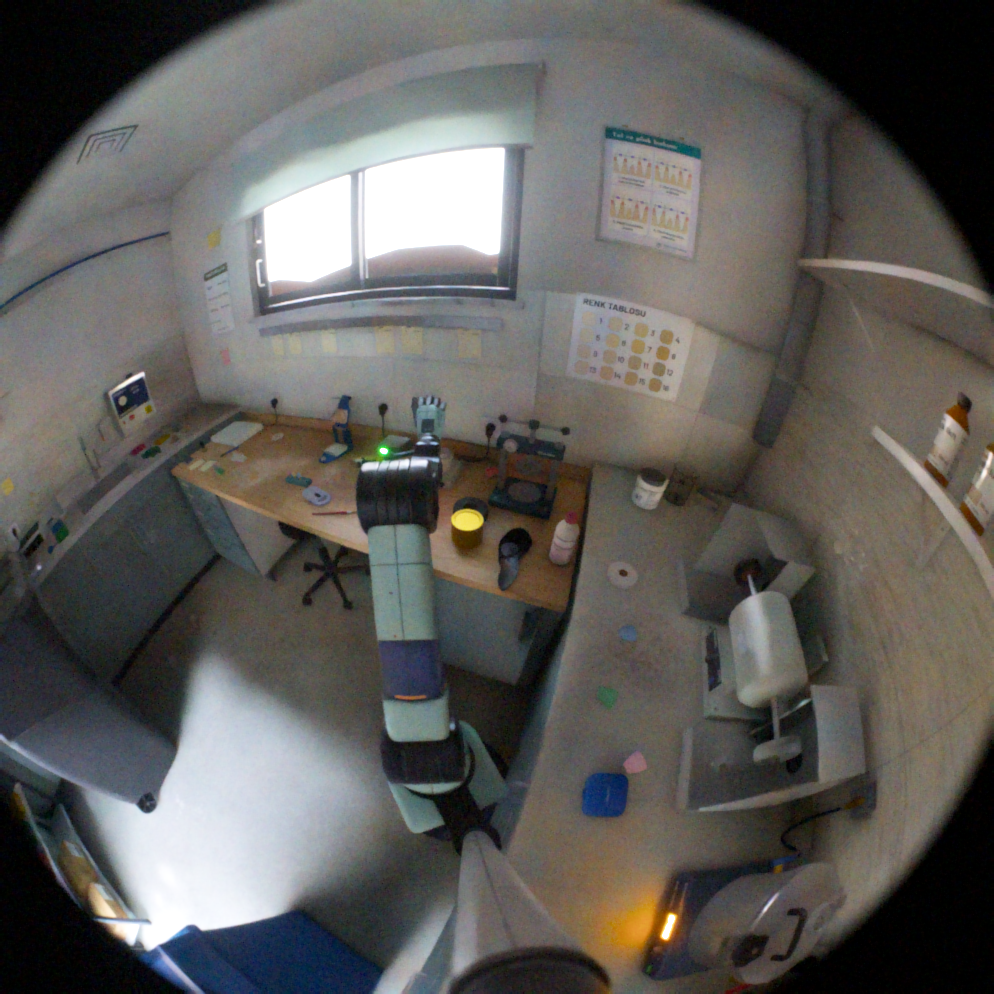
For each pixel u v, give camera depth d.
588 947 0.172
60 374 0.641
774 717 0.363
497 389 1.190
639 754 0.455
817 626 0.482
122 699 0.708
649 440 1.104
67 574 0.700
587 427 1.164
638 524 0.953
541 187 0.671
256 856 0.628
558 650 0.895
